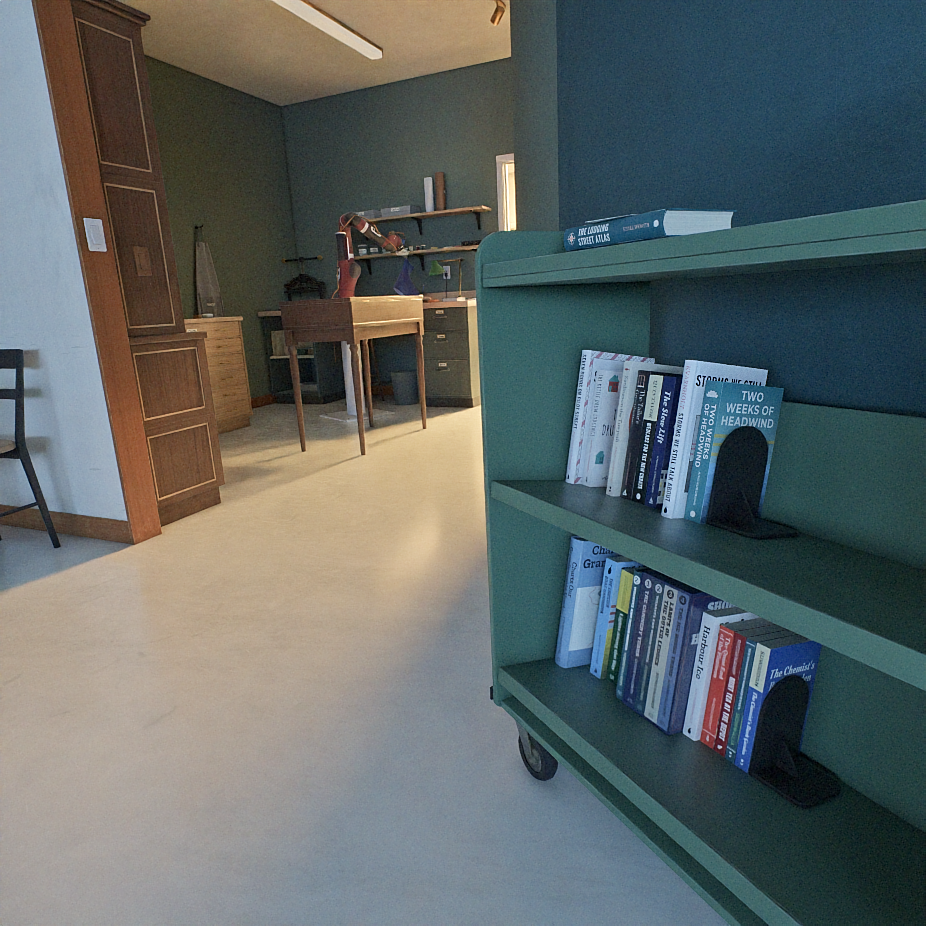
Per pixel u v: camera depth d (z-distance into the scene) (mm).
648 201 1339
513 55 2226
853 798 926
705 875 842
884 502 859
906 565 830
